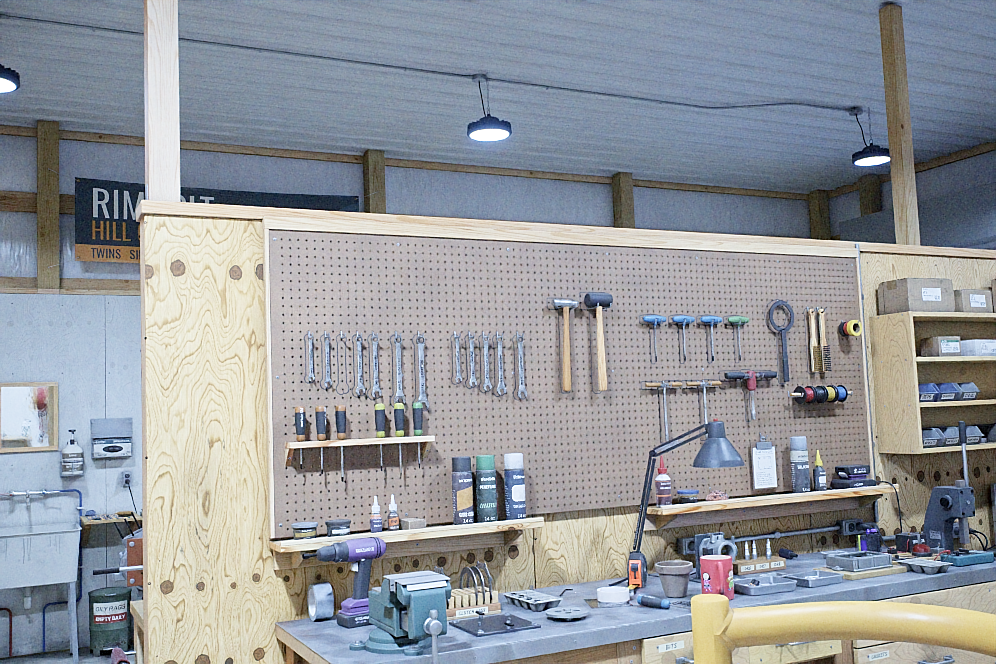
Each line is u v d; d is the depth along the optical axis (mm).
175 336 2807
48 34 5368
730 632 2028
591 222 9046
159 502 2746
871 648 3017
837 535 3845
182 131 7219
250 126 7193
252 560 2844
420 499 3064
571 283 3383
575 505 3308
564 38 5743
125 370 6960
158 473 2752
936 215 8360
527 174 8762
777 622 2048
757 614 2055
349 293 3025
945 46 6152
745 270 3732
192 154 7501
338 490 2951
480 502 3078
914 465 4067
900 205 5342
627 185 9062
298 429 2867
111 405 6897
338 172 7992
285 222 2949
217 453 2829
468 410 3165
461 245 3210
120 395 6930
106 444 6787
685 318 3546
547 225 3378
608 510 3392
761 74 6527
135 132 7260
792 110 7365
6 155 6908
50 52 5672
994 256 4396
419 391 3077
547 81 6475
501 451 3204
